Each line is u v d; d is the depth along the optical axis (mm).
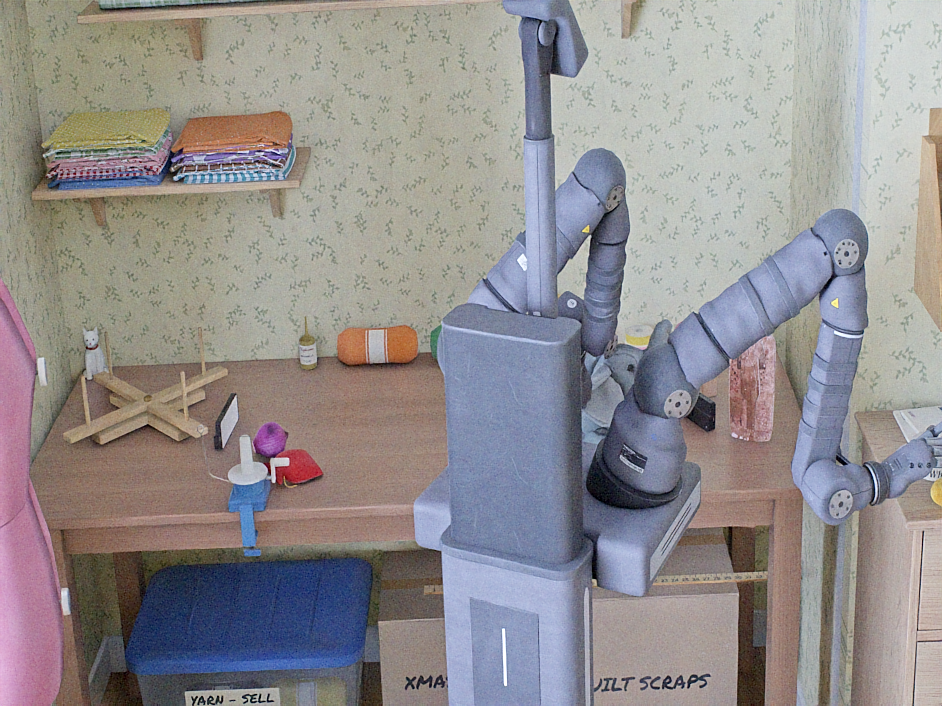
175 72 3774
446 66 3760
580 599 2576
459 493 2604
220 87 3783
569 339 2449
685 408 2638
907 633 2865
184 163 3593
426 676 3853
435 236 3893
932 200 2938
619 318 3953
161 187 3603
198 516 3298
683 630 3663
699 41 3734
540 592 2569
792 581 3383
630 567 2584
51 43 3756
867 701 3209
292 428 3626
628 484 2683
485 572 2608
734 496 3267
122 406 3745
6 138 3551
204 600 3921
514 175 3842
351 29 3736
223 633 3787
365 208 3873
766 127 3796
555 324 2497
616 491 2686
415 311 3955
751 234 3881
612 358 3324
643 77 3762
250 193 3865
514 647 2624
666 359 2628
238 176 3613
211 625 3821
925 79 2965
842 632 3387
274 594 3924
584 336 3046
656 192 3850
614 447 2690
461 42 3742
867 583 3176
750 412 3430
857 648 3288
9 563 2315
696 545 3826
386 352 3878
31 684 2356
